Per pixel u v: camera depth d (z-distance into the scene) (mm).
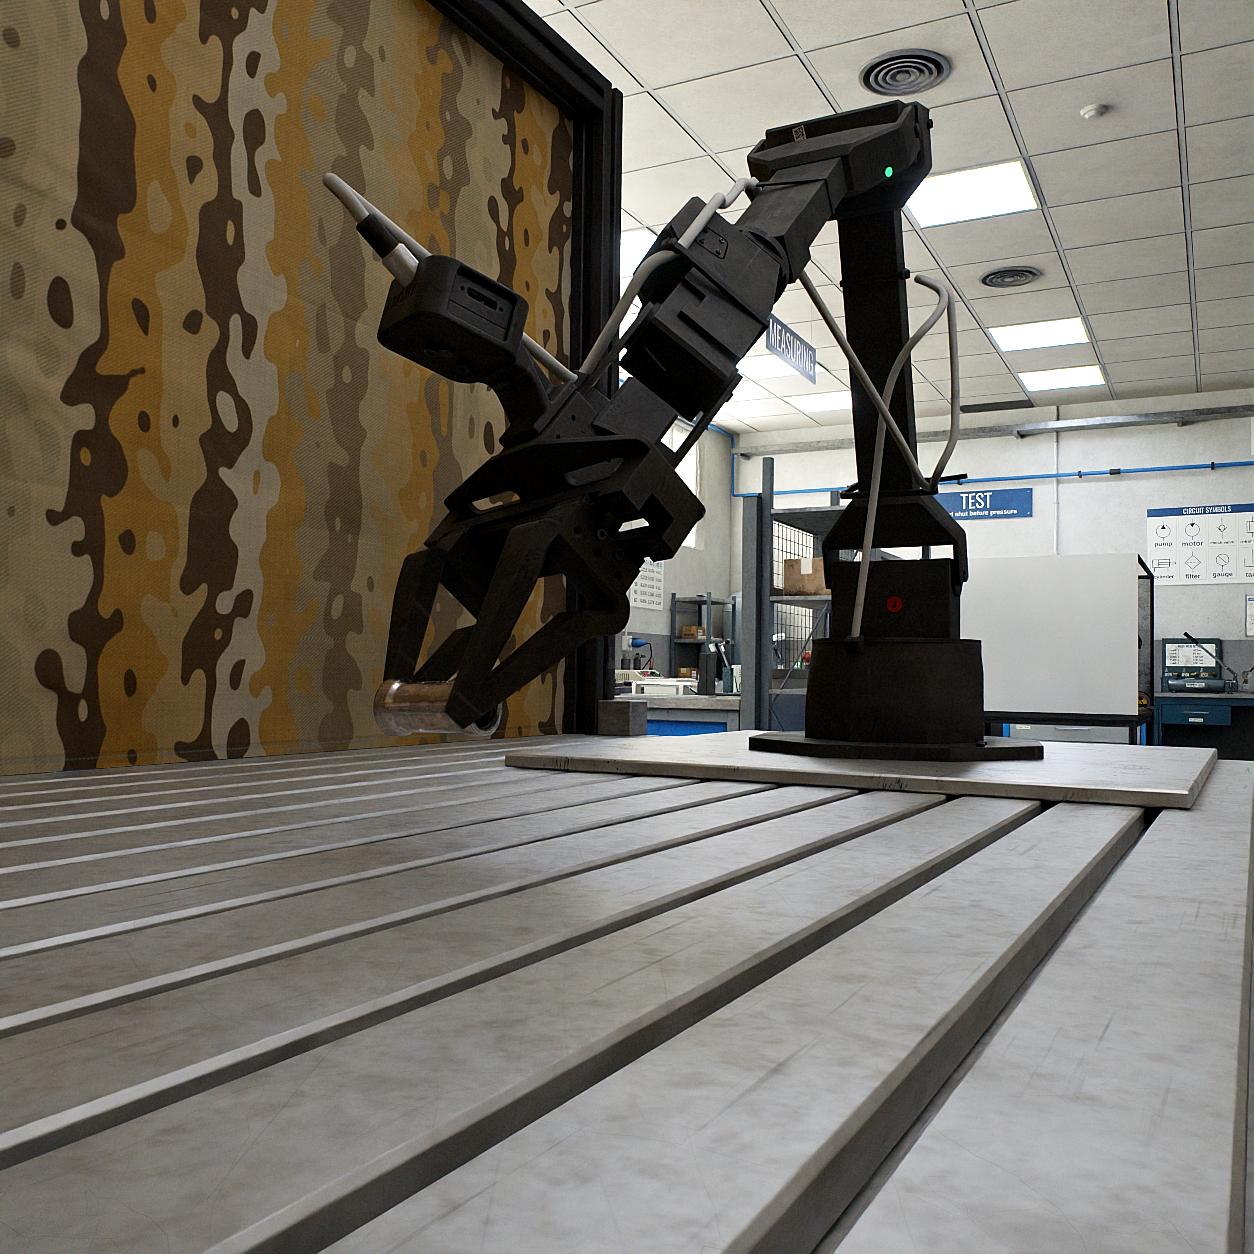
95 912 300
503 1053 194
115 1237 130
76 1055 190
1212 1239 133
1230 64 4141
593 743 1042
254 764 776
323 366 897
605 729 1181
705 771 698
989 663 6063
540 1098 183
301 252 877
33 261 685
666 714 4509
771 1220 138
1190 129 4634
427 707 433
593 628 431
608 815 518
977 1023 238
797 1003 226
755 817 521
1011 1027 212
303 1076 181
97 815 503
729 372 521
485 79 1088
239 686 821
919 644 793
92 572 718
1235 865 402
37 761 685
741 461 10610
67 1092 173
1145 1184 147
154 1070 183
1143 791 581
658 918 302
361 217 435
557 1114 167
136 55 749
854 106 4485
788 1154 154
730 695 4859
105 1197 139
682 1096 175
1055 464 9320
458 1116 167
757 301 558
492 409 1095
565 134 1213
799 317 7137
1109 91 4345
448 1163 162
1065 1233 133
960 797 657
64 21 704
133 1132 159
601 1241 130
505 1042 199
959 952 269
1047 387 8753
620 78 4297
